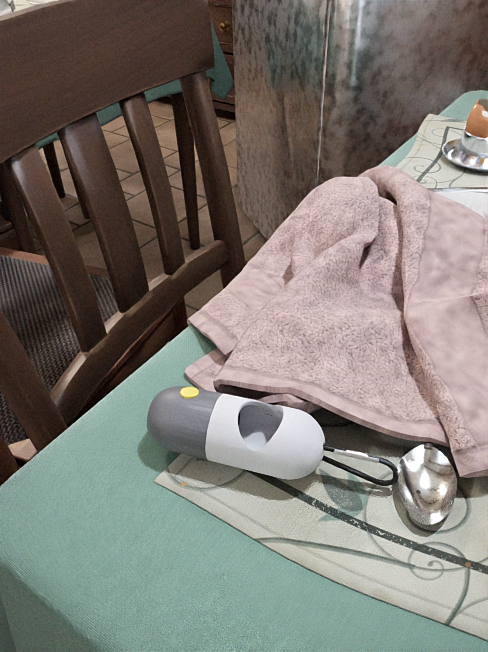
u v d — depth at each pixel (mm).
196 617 236
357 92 1180
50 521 271
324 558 254
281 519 269
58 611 243
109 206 541
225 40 2451
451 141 600
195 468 293
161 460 298
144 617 236
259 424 301
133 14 515
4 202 1066
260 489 282
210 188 678
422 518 262
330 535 263
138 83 537
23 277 910
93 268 956
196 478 288
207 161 657
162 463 296
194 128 640
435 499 273
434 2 1099
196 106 622
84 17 474
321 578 248
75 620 237
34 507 277
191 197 1705
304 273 341
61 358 762
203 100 619
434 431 289
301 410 292
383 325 330
